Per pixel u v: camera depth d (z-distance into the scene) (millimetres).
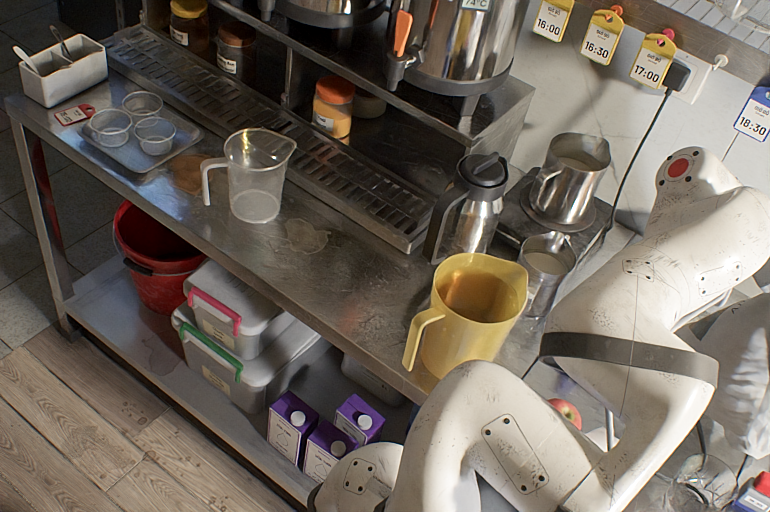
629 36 1345
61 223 2406
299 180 1475
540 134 1568
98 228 2413
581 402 1235
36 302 2189
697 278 726
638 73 1079
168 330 1980
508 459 618
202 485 1888
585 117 1484
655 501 1132
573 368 650
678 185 865
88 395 2011
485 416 626
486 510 1425
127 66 1633
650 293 669
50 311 2175
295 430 1668
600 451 630
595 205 1498
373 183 1486
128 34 1705
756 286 1457
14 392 1985
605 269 702
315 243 1393
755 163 1329
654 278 688
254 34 1645
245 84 1639
